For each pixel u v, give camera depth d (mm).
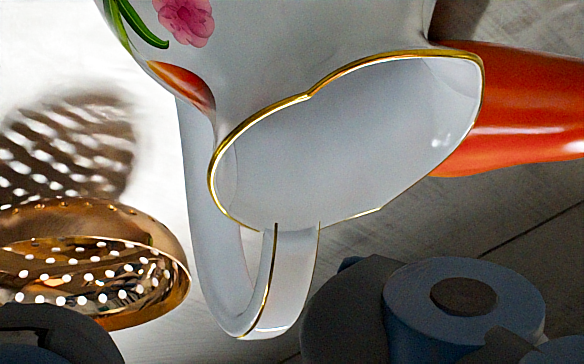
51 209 440
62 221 437
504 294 189
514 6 454
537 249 633
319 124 346
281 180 335
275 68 297
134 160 463
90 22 394
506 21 460
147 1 312
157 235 451
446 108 323
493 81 417
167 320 577
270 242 328
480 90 307
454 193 558
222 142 297
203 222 359
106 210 444
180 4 308
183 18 309
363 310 188
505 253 626
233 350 625
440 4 440
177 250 458
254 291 334
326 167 340
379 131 339
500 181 561
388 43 289
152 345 593
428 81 325
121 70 418
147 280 498
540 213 600
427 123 331
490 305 186
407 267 194
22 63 400
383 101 341
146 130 450
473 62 293
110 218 442
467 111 319
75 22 391
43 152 442
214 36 307
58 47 399
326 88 356
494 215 587
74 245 489
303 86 288
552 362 174
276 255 329
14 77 404
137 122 444
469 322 183
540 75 411
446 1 439
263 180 331
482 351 178
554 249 639
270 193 332
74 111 428
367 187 338
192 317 582
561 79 407
